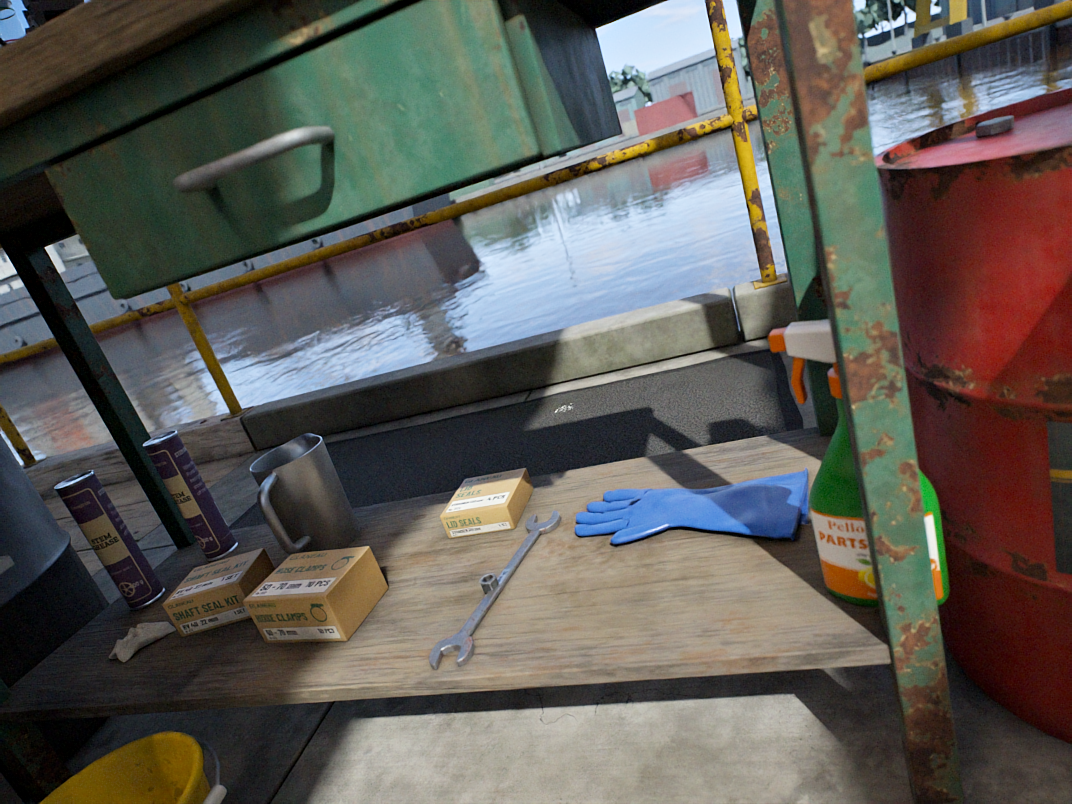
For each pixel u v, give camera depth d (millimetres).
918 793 605
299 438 1097
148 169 542
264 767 970
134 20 467
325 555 886
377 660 755
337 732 990
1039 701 651
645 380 1973
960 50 1652
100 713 855
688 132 1858
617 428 1709
